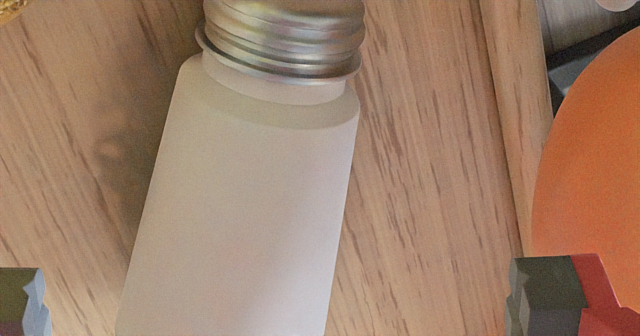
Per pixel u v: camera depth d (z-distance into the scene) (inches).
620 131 9.51
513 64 12.39
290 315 11.46
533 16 12.13
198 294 11.18
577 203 9.79
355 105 11.21
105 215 12.70
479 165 13.66
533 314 7.11
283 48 10.27
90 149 12.18
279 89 10.53
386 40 12.36
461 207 13.96
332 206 11.26
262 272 11.08
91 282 13.17
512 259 7.64
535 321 7.14
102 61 11.64
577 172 9.83
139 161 12.42
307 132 10.60
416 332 14.97
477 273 14.65
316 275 11.50
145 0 11.38
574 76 48.48
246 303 11.18
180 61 11.84
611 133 9.58
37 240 12.65
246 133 10.52
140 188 12.59
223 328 11.27
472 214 14.07
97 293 13.28
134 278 11.77
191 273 11.13
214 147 10.66
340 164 11.10
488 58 12.83
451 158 13.49
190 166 10.86
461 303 14.88
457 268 14.51
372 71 12.54
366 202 13.54
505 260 14.65
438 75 12.79
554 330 7.18
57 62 11.51
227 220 10.85
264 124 10.48
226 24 10.38
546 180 10.37
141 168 12.48
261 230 10.89
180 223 11.06
